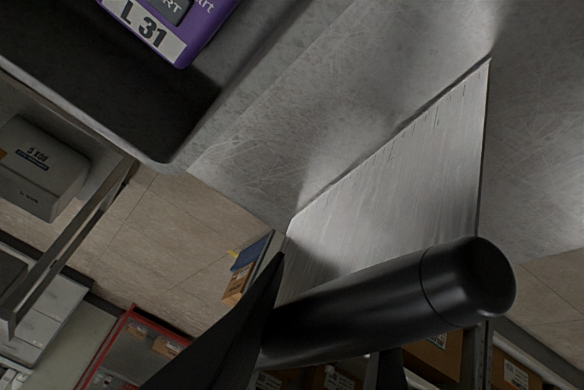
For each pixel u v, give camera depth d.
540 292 1.723
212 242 2.427
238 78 0.143
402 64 0.151
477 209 0.098
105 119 0.166
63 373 3.994
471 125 0.122
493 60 0.138
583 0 0.117
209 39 0.153
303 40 0.104
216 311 3.416
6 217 3.392
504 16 0.127
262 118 0.197
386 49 0.148
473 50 0.138
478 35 0.134
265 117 0.195
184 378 0.110
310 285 0.163
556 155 0.158
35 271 1.321
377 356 0.123
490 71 0.133
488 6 0.126
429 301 0.086
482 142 0.112
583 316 1.750
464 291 0.080
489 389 1.704
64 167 1.665
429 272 0.086
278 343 0.139
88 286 3.912
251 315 0.127
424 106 0.161
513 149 0.162
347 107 0.174
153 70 0.187
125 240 2.879
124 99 0.174
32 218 3.190
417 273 0.089
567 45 0.127
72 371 4.038
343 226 0.168
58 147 1.683
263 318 0.142
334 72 0.163
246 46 0.164
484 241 0.086
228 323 0.124
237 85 0.125
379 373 0.116
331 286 0.119
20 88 1.516
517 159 0.165
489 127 0.158
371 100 0.167
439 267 0.084
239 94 0.126
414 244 0.113
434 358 1.668
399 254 0.117
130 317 4.106
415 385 1.534
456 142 0.124
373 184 0.164
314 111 0.182
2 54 0.152
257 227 2.110
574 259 1.502
